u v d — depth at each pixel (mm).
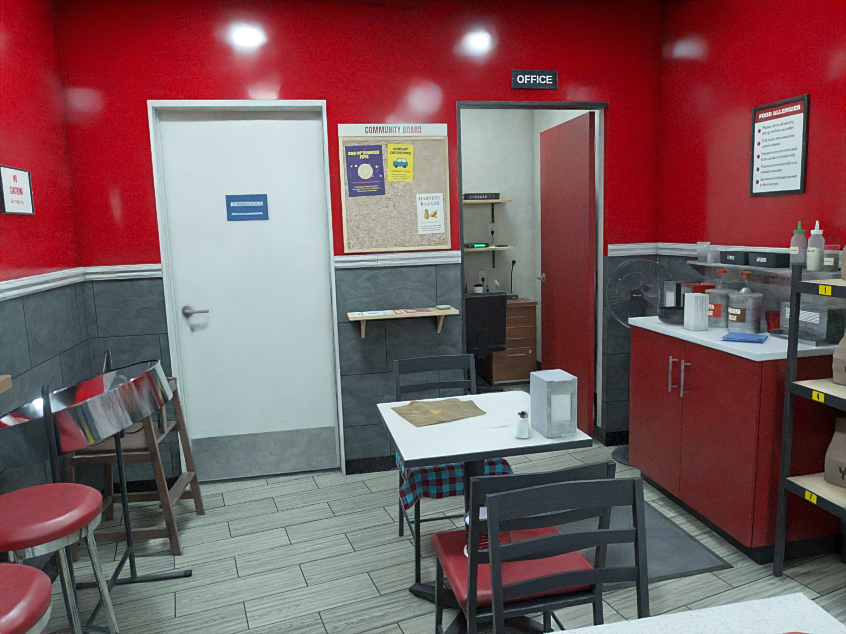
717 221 3224
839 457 2245
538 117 5518
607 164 3655
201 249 3347
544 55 3480
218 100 3169
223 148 3296
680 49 3432
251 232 3385
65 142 3035
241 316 3437
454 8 3347
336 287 3435
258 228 3390
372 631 2183
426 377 3609
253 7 3150
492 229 5722
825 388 2189
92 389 2340
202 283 3372
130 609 2346
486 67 3426
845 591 2297
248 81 3196
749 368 2399
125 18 3041
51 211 2817
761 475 2427
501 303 4720
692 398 2776
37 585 1205
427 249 3505
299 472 3644
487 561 1518
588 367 3933
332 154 3330
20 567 1268
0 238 2315
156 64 3099
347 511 3123
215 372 3452
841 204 2462
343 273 3432
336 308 3451
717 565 2506
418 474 2386
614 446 3888
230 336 3441
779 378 2380
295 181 3393
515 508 1378
